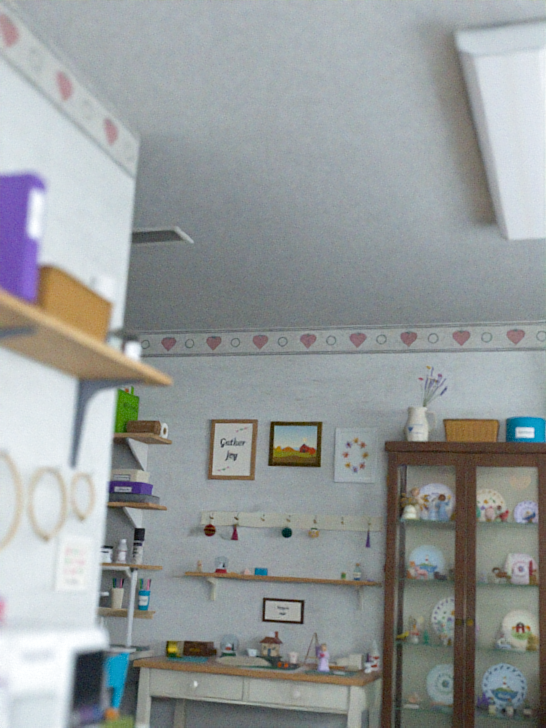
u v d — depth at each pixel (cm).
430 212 321.5
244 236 354.0
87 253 244.9
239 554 462.1
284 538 457.4
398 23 213.1
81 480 240.3
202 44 225.9
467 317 446.2
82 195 242.8
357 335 469.0
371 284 403.8
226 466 472.5
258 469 468.8
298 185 304.9
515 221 307.4
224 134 272.0
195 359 491.6
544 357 440.6
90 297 204.4
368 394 461.0
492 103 232.7
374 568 442.0
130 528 481.6
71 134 237.9
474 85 226.1
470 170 287.1
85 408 237.6
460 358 451.8
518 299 413.9
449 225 332.3
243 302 441.1
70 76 237.5
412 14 209.5
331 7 208.5
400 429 452.7
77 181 240.5
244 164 291.3
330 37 220.1
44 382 224.2
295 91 245.6
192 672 404.5
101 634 164.6
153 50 229.7
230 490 470.6
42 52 225.1
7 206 178.0
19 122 215.5
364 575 442.6
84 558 238.4
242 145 278.4
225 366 485.9
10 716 154.5
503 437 438.0
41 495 222.2
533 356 442.1
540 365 440.3
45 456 224.1
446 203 313.1
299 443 464.2
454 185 298.6
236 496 469.0
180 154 286.7
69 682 153.6
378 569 441.3
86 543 238.6
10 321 184.6
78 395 238.1
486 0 203.0
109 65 237.7
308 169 292.5
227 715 446.8
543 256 358.4
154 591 470.6
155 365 497.5
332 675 390.8
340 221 334.0
